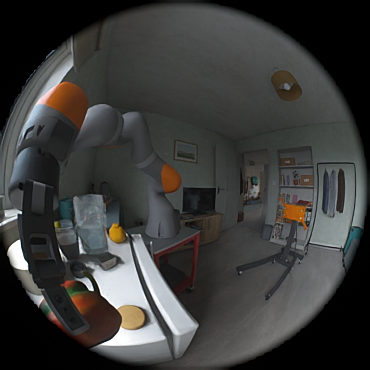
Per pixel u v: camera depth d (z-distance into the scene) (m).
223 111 1.646
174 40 0.411
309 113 0.755
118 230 0.368
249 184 6.611
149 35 0.316
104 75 0.654
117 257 0.280
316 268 0.445
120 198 1.494
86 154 0.978
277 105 1.038
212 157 2.508
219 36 0.308
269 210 2.032
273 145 1.908
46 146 0.056
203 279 1.024
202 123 2.185
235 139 2.801
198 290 0.849
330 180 0.743
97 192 1.446
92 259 0.229
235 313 0.469
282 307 0.299
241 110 1.499
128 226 1.691
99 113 0.212
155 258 0.507
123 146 1.616
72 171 0.664
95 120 0.211
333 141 0.568
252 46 0.301
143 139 0.489
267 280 0.759
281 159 1.585
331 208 0.640
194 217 1.879
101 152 1.447
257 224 2.800
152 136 1.841
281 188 1.775
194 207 2.047
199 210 2.098
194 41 0.418
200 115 1.879
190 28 0.258
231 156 2.678
